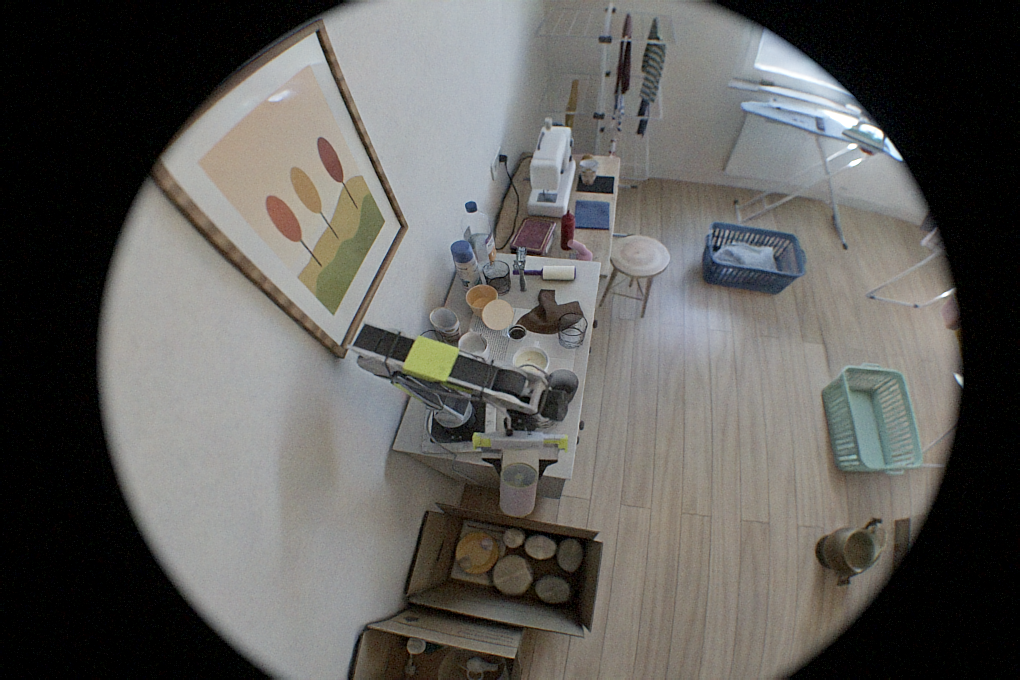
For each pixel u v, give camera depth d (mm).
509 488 711
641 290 2144
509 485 707
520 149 1961
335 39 520
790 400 1950
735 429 1894
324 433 715
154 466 373
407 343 624
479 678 1174
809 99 1777
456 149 1126
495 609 1253
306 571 689
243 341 496
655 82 1670
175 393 400
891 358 2029
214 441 464
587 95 2395
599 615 1528
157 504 374
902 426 1669
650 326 2222
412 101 815
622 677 1396
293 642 642
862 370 1766
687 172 2798
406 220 907
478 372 638
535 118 2207
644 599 1547
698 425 1917
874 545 1375
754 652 1393
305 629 685
